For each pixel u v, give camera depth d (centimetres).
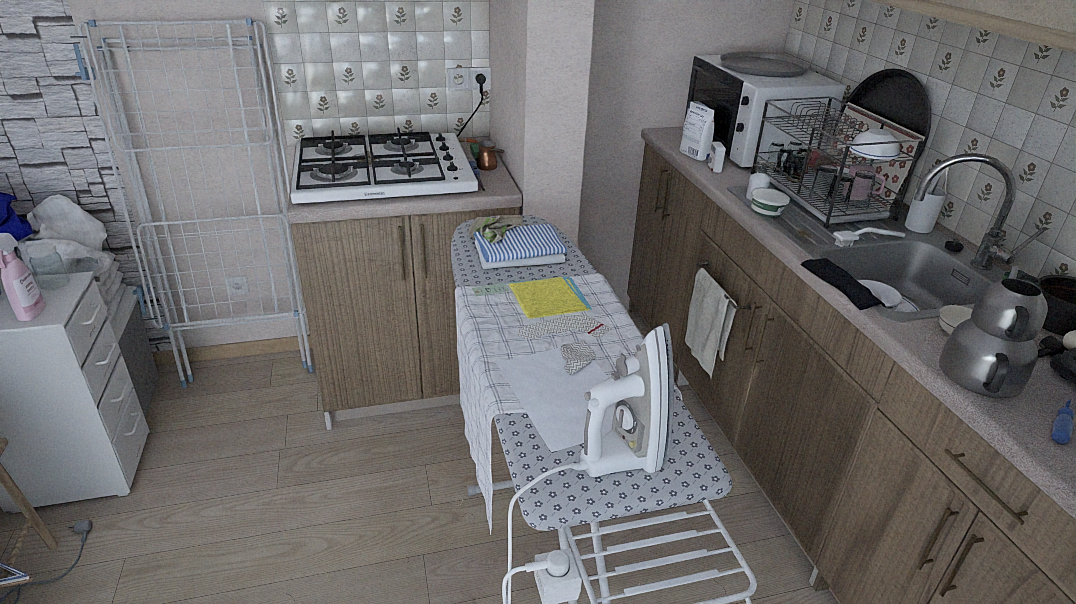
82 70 218.3
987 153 196.9
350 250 220.5
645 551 217.1
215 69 235.5
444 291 237.4
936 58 210.7
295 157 233.4
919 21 215.4
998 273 188.7
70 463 215.6
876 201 209.7
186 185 253.3
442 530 221.3
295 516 224.0
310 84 245.2
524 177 222.6
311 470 241.2
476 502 231.6
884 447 168.3
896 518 166.8
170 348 285.9
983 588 143.7
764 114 235.8
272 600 198.2
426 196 220.2
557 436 132.6
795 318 199.2
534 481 119.0
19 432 205.5
